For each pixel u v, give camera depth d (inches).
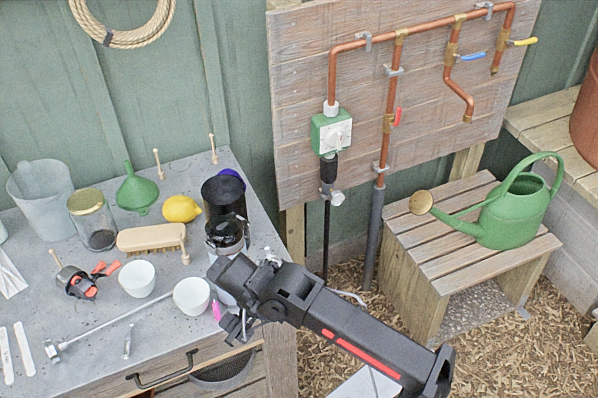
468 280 72.41
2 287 51.42
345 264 94.89
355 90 62.13
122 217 57.58
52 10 48.32
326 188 68.64
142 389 48.31
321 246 90.64
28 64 50.55
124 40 47.62
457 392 78.79
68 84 53.46
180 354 50.38
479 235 74.18
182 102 60.42
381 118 67.13
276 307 30.27
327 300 30.34
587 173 74.19
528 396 78.30
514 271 85.08
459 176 86.03
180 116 61.54
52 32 49.56
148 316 49.20
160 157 64.18
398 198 90.89
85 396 48.35
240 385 71.58
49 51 50.57
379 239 95.78
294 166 66.21
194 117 62.45
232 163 63.32
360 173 72.55
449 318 86.04
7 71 50.16
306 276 30.91
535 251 75.71
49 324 48.70
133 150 61.89
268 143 70.05
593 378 80.11
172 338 47.65
